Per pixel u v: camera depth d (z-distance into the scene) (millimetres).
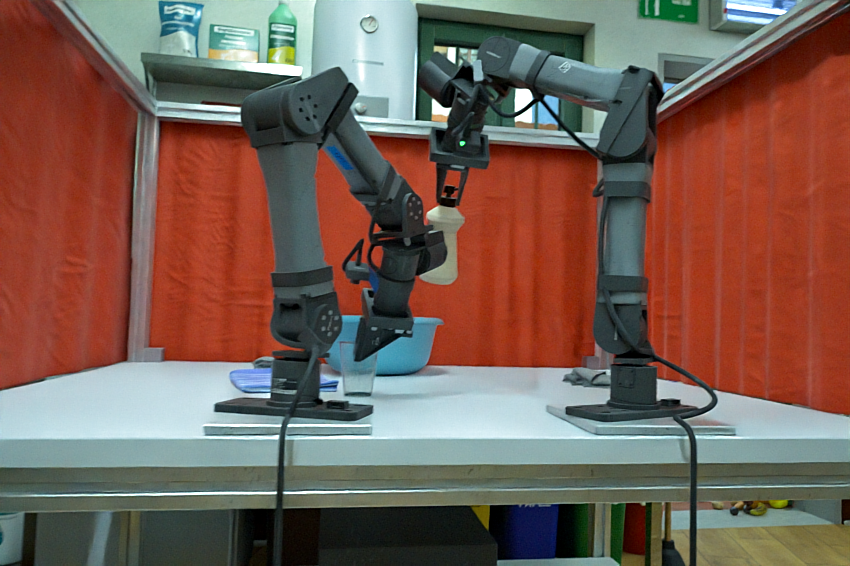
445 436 725
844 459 790
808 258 1102
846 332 1009
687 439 760
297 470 701
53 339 1240
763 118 1228
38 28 1108
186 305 1689
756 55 1180
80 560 1676
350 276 960
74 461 659
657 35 2827
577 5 2765
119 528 1696
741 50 1218
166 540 1715
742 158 1287
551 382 1392
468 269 1812
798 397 1117
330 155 874
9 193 1033
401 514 1356
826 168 1048
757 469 783
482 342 1800
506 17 2746
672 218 1534
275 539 641
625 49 2796
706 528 2762
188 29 2339
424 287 1791
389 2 2207
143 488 687
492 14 2723
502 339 1814
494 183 1838
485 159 1049
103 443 664
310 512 2026
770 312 1175
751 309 1233
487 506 2141
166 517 1718
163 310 1687
